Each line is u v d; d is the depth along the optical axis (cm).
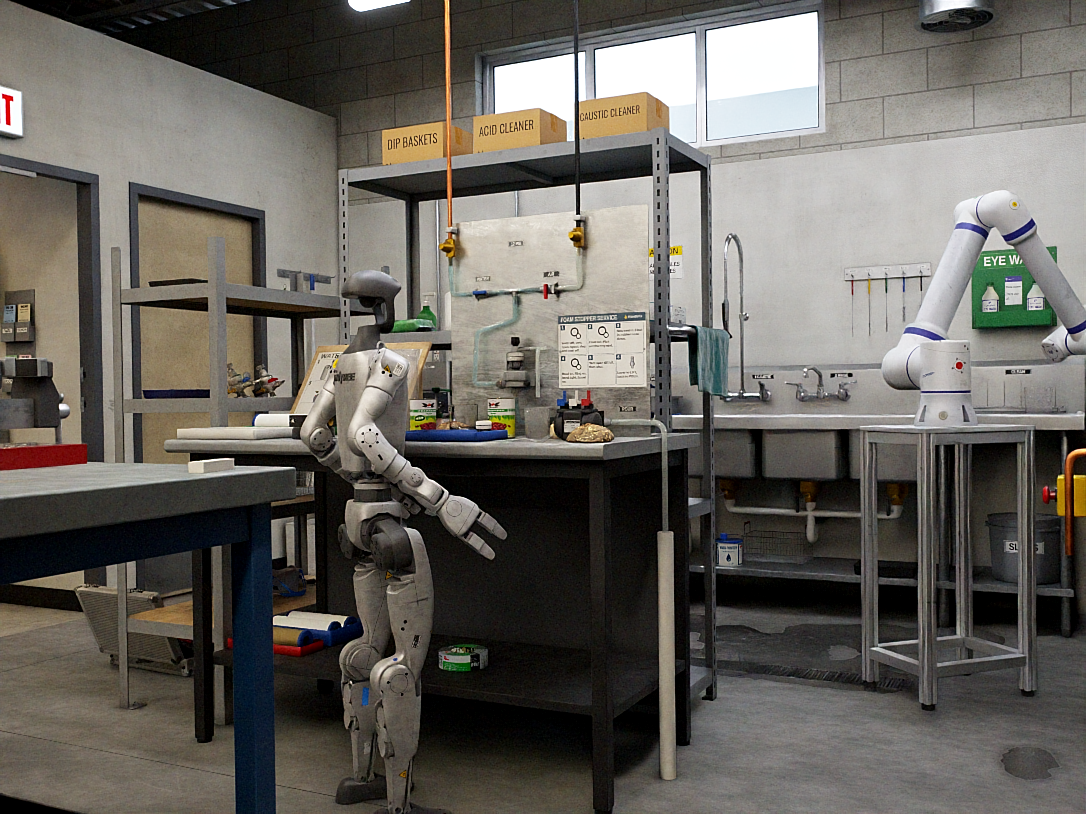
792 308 537.7
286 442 290.8
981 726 322.3
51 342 521.3
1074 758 293.4
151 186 530.9
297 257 630.1
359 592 268.5
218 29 705.8
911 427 346.2
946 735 314.3
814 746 306.1
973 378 495.3
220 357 331.9
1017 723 324.8
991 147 494.6
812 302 533.1
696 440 307.5
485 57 624.8
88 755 306.4
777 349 541.5
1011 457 493.3
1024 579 352.2
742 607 505.6
